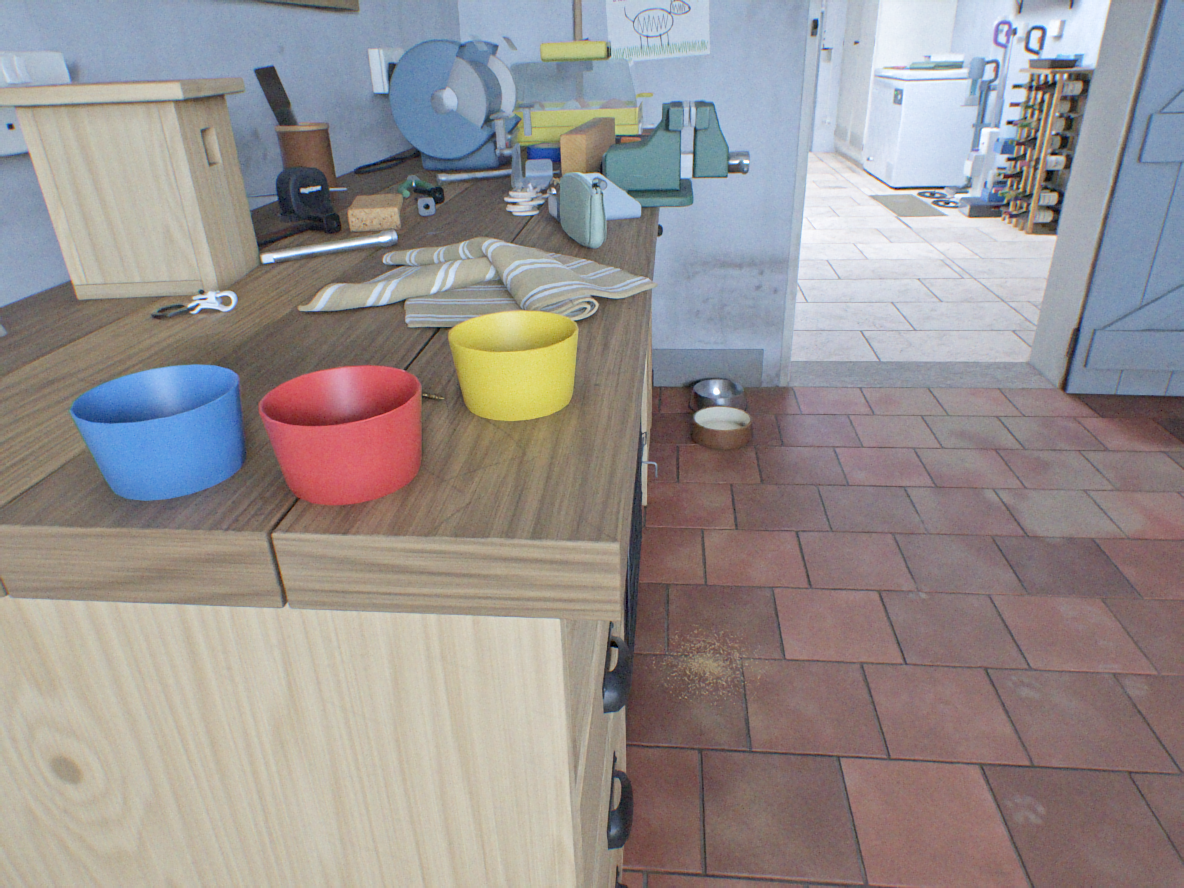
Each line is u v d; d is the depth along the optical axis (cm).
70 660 46.0
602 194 82.0
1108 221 236.2
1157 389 254.4
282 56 129.1
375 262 84.4
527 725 44.7
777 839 118.5
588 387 51.2
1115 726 135.6
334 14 148.5
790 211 248.8
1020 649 153.5
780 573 178.0
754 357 269.8
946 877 112.3
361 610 38.2
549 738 45.0
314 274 80.5
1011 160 475.4
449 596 37.3
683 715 141.1
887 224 508.1
